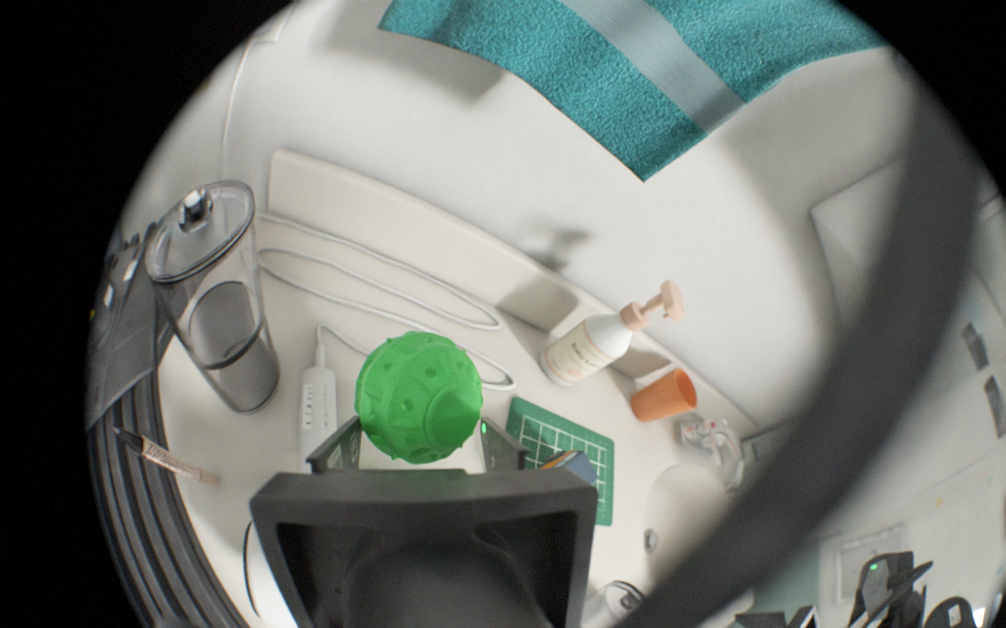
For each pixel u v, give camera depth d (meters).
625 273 0.360
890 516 0.589
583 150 0.219
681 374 0.489
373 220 0.249
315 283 0.229
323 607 0.059
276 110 0.087
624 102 0.123
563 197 0.268
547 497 0.078
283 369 0.189
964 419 0.248
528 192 0.262
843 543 0.726
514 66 0.095
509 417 0.340
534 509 0.077
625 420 0.489
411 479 0.074
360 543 0.064
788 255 0.293
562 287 0.359
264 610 0.073
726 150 0.195
